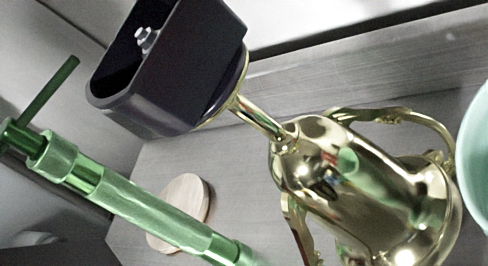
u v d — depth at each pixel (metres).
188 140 0.657
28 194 0.850
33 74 0.798
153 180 0.666
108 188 0.428
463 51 0.399
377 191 0.332
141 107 0.265
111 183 0.430
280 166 0.325
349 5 0.483
